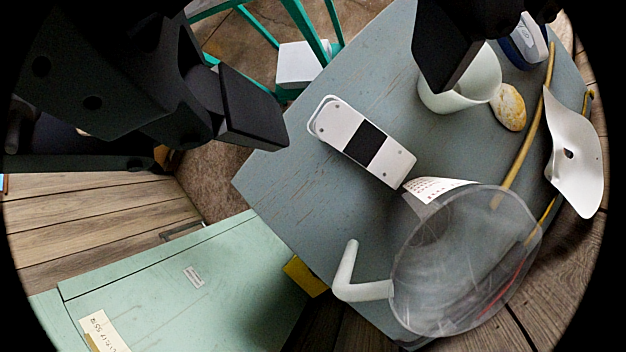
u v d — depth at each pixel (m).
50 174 0.501
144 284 0.376
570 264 0.067
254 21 0.710
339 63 0.227
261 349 0.460
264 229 0.992
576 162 0.094
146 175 1.234
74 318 0.137
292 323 0.627
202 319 0.427
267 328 0.545
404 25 0.197
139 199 1.054
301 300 0.761
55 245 0.375
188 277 0.504
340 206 0.239
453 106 0.191
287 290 0.760
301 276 0.735
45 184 0.444
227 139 0.054
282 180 0.259
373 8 0.949
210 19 1.309
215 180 1.343
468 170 0.190
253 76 1.208
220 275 0.602
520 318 0.103
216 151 1.325
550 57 0.106
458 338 0.176
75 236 0.518
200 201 1.403
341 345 0.397
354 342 0.375
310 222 0.252
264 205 0.269
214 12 0.296
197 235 0.662
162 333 0.308
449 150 0.197
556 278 0.082
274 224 0.267
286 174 0.257
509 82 0.157
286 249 0.988
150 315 0.323
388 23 0.203
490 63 0.165
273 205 0.265
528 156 0.156
